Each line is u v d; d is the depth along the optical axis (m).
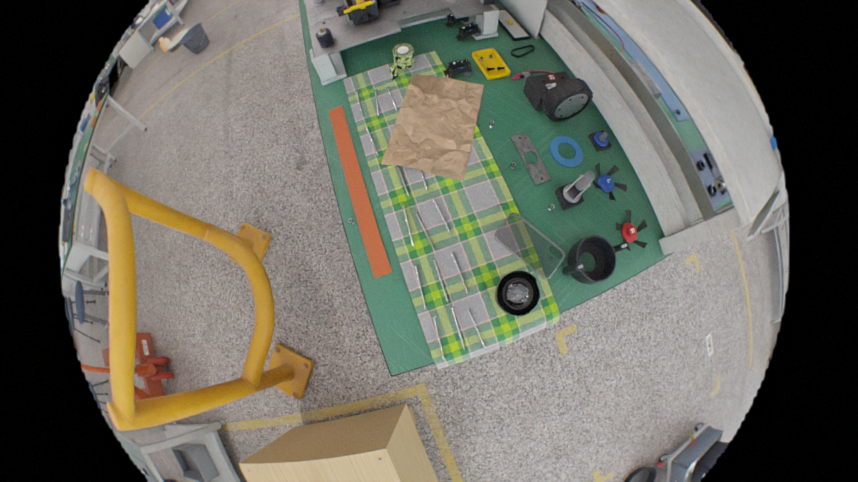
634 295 1.287
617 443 1.108
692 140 0.619
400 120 0.691
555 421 1.183
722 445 0.569
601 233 0.602
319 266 1.435
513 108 0.687
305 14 0.857
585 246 0.592
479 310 0.582
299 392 1.264
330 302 1.391
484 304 0.584
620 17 0.225
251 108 1.726
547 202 0.626
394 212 0.640
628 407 1.153
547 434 1.170
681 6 0.238
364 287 0.612
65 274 0.895
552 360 1.256
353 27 0.680
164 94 1.957
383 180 0.659
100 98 1.990
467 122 0.678
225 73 1.871
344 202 0.658
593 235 0.553
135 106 2.032
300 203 1.521
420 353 0.574
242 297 1.426
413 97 0.706
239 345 1.366
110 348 0.343
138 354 1.191
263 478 0.709
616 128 0.616
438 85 0.711
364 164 0.676
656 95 0.629
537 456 1.145
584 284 0.580
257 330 0.978
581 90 0.549
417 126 0.685
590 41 0.639
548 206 0.624
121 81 2.414
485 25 0.705
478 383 1.260
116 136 1.974
